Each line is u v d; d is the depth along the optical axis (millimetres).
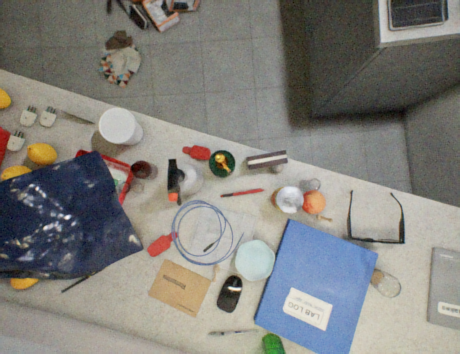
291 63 1857
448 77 1324
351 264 837
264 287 873
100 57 1863
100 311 872
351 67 1183
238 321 868
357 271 834
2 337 327
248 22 1878
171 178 625
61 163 842
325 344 821
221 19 1880
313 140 1819
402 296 873
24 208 798
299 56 1860
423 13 933
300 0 1887
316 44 1590
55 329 805
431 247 883
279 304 837
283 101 1838
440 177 1562
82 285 878
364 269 834
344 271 836
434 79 1330
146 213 893
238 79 1850
